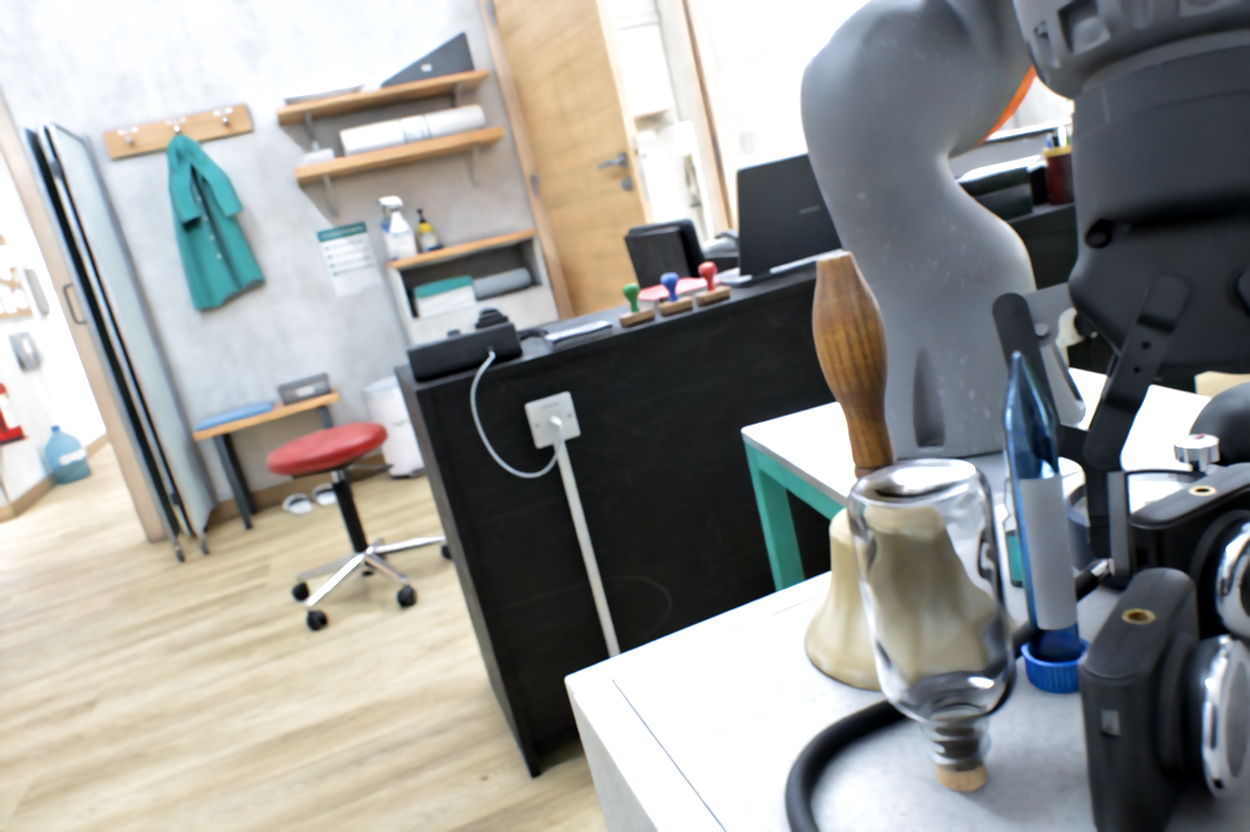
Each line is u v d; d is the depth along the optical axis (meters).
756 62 4.424
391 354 4.028
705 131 4.468
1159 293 0.286
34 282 6.712
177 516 3.317
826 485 0.862
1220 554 0.283
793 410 1.625
